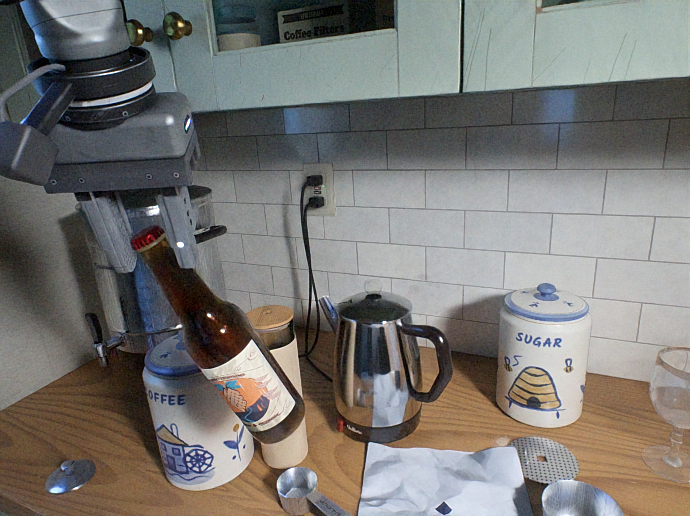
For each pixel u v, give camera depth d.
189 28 0.630
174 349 0.642
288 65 0.590
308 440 0.745
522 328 0.701
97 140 0.289
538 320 0.687
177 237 0.352
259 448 0.734
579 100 0.745
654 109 0.707
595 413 0.764
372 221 0.965
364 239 0.986
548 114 0.769
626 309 0.812
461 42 0.506
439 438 0.731
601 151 0.754
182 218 0.343
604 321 0.833
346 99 0.572
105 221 0.338
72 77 0.256
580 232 0.804
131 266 0.375
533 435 0.724
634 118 0.721
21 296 0.915
